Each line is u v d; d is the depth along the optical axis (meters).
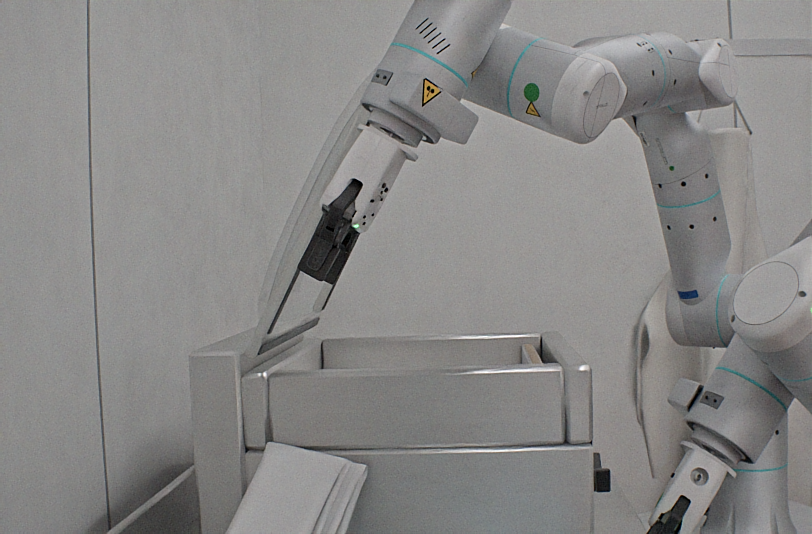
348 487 1.145
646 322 2.376
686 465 1.036
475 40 1.006
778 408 1.042
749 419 1.032
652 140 1.403
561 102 1.012
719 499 1.469
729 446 1.045
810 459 2.321
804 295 0.904
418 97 0.967
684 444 1.067
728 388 1.050
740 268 2.256
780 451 1.436
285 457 1.175
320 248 0.995
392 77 1.000
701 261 1.446
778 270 0.935
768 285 0.934
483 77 1.068
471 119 1.015
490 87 1.067
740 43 2.379
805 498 2.319
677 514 0.987
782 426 1.438
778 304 0.911
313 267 0.994
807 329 0.903
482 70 1.066
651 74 1.144
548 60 1.025
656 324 2.393
